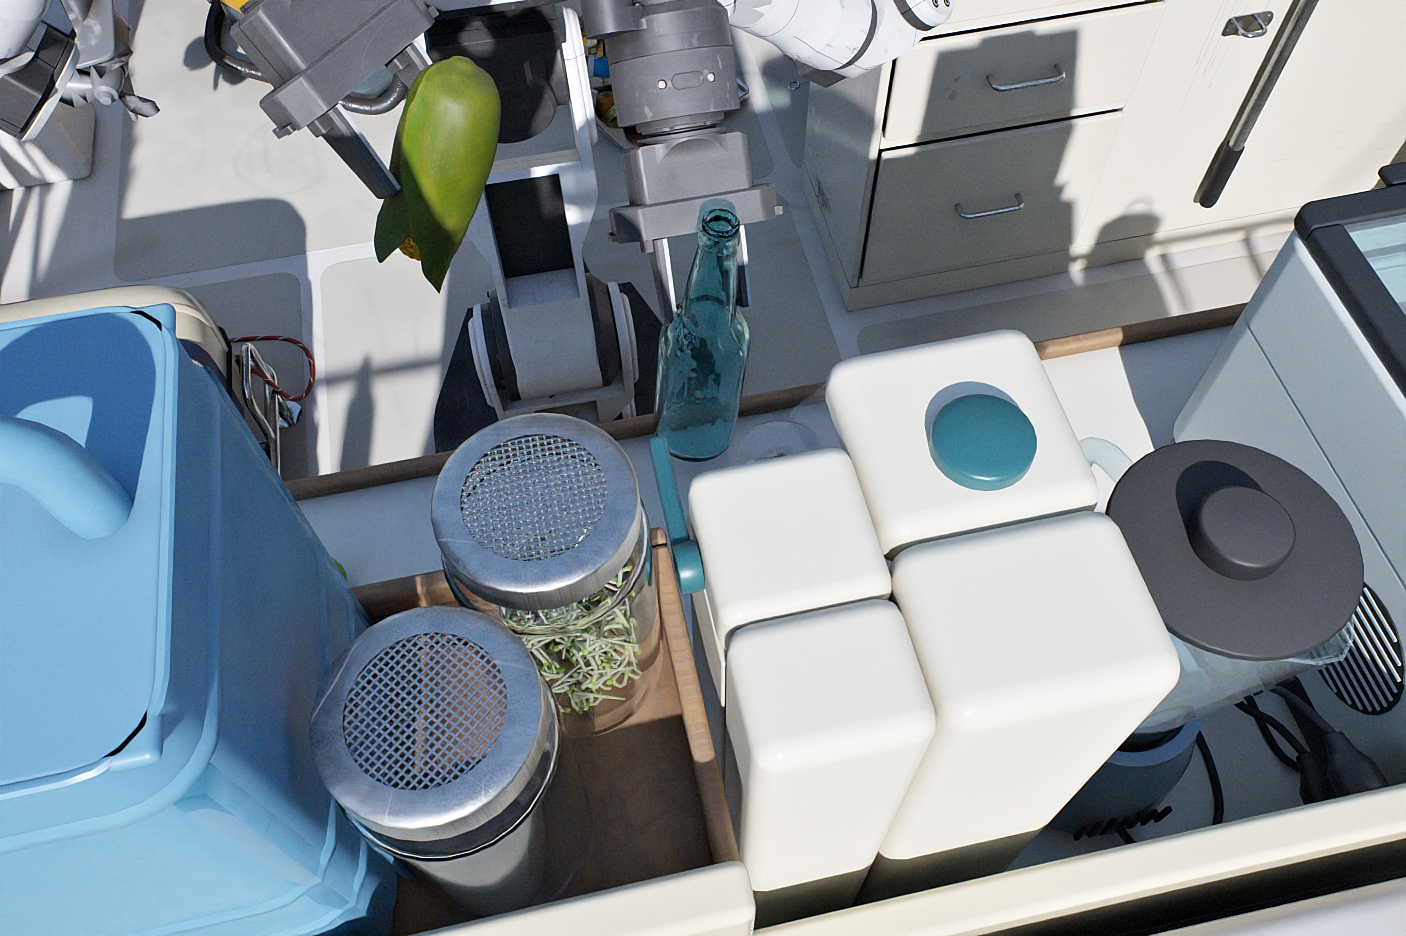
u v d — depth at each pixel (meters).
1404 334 0.705
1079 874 0.639
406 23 0.700
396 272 2.320
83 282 2.318
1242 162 2.129
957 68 1.771
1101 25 1.762
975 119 1.869
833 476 0.525
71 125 2.400
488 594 0.432
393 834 0.388
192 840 0.350
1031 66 1.800
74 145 2.397
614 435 1.019
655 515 0.990
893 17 0.930
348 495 1.005
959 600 0.492
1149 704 0.492
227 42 2.691
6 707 0.303
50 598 0.319
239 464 0.406
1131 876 0.638
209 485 0.369
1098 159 2.015
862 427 0.541
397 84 2.316
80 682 0.306
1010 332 0.569
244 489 0.406
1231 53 1.891
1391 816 0.654
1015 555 0.503
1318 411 0.773
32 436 0.299
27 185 2.440
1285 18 1.853
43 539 0.329
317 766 0.391
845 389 0.553
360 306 2.275
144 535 0.329
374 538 0.982
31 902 0.361
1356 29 1.908
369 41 0.686
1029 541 0.506
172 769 0.317
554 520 0.438
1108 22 1.760
